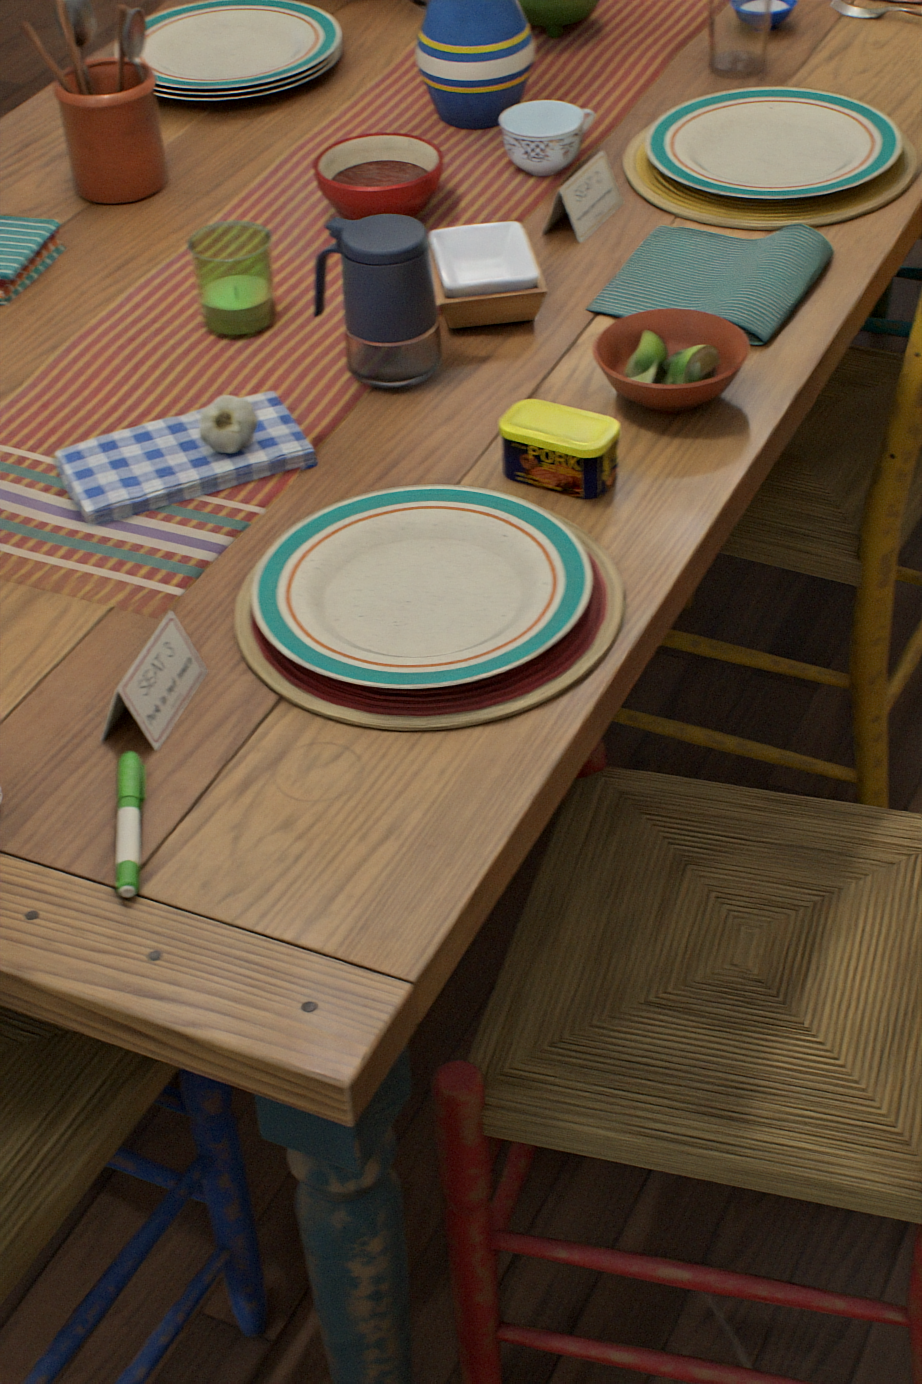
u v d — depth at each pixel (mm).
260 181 2170
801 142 2152
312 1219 1493
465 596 1584
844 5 2431
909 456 2030
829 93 2204
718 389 1751
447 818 1410
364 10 2517
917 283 3453
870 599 2146
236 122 2290
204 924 1346
